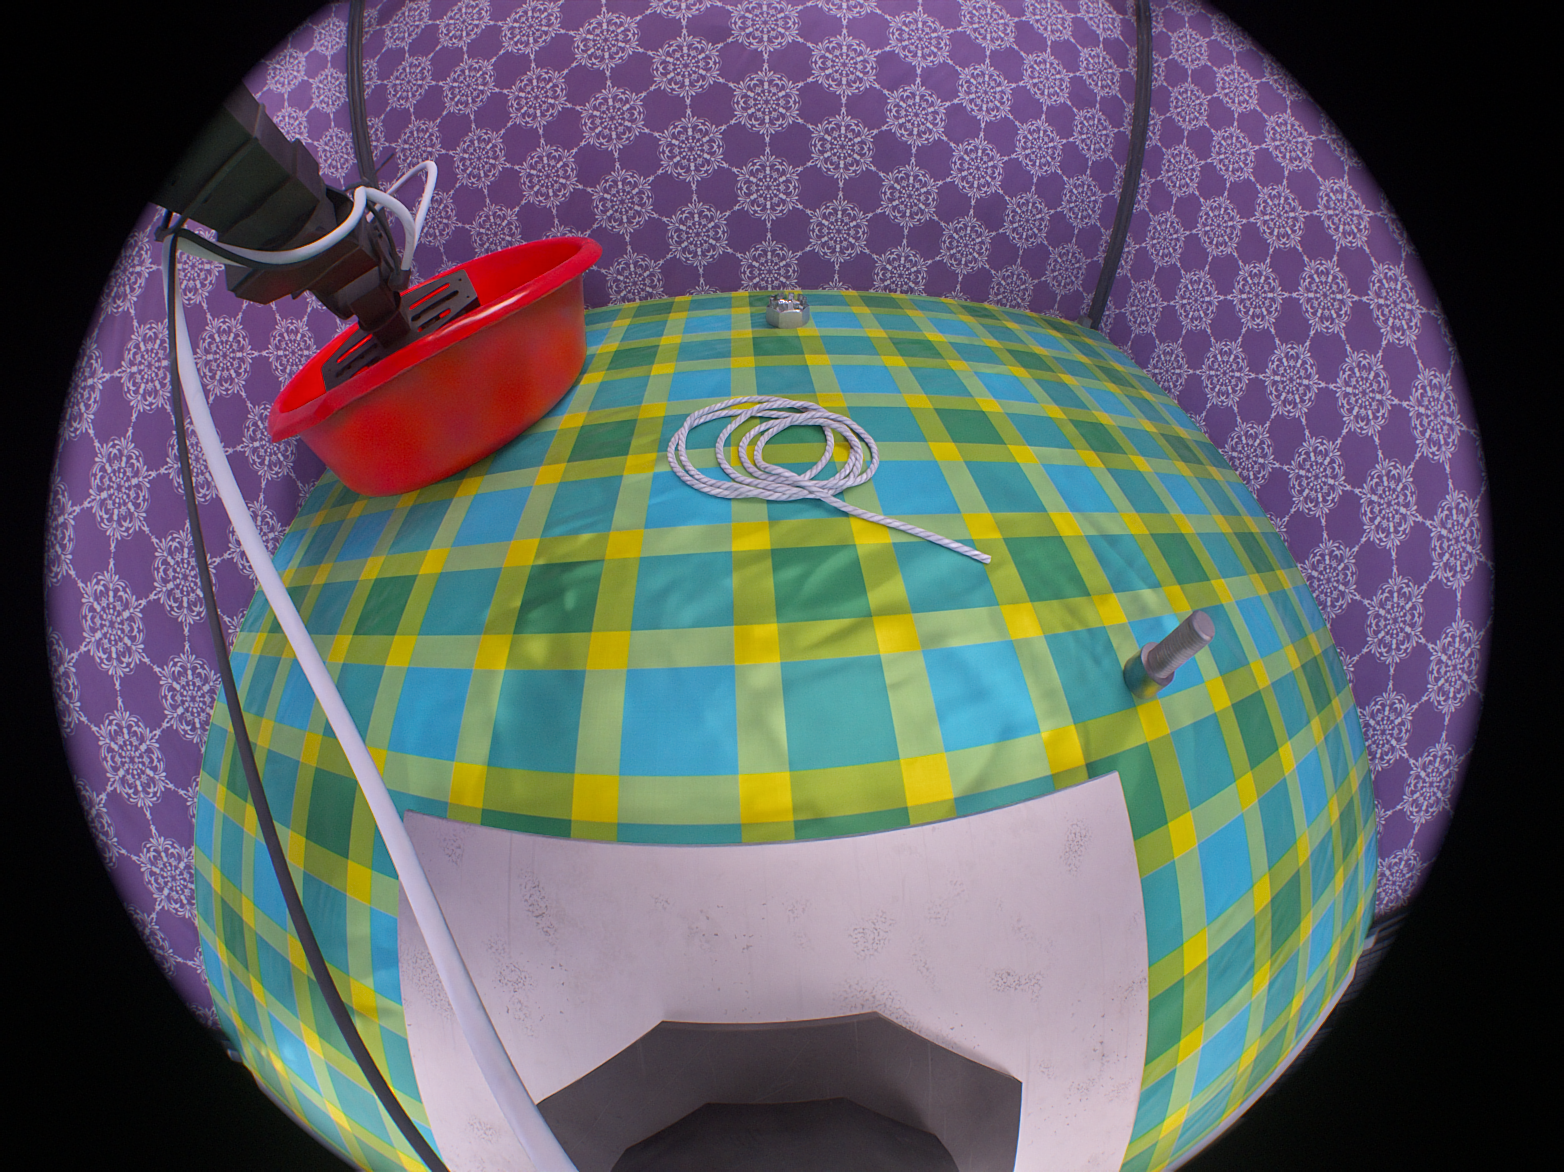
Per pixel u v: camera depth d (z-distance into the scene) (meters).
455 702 0.215
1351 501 0.170
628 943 0.136
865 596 0.257
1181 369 0.416
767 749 0.206
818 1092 0.088
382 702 0.211
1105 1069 0.069
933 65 0.277
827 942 0.138
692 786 0.195
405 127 0.239
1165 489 0.323
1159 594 0.252
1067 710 0.208
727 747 0.206
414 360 0.213
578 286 0.342
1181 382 0.424
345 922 0.120
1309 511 0.239
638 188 0.430
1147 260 0.403
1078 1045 0.085
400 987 0.107
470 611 0.253
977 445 0.345
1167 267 0.370
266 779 0.160
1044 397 0.405
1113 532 0.288
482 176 0.358
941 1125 0.069
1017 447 0.346
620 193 0.432
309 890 0.124
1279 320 0.212
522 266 0.425
